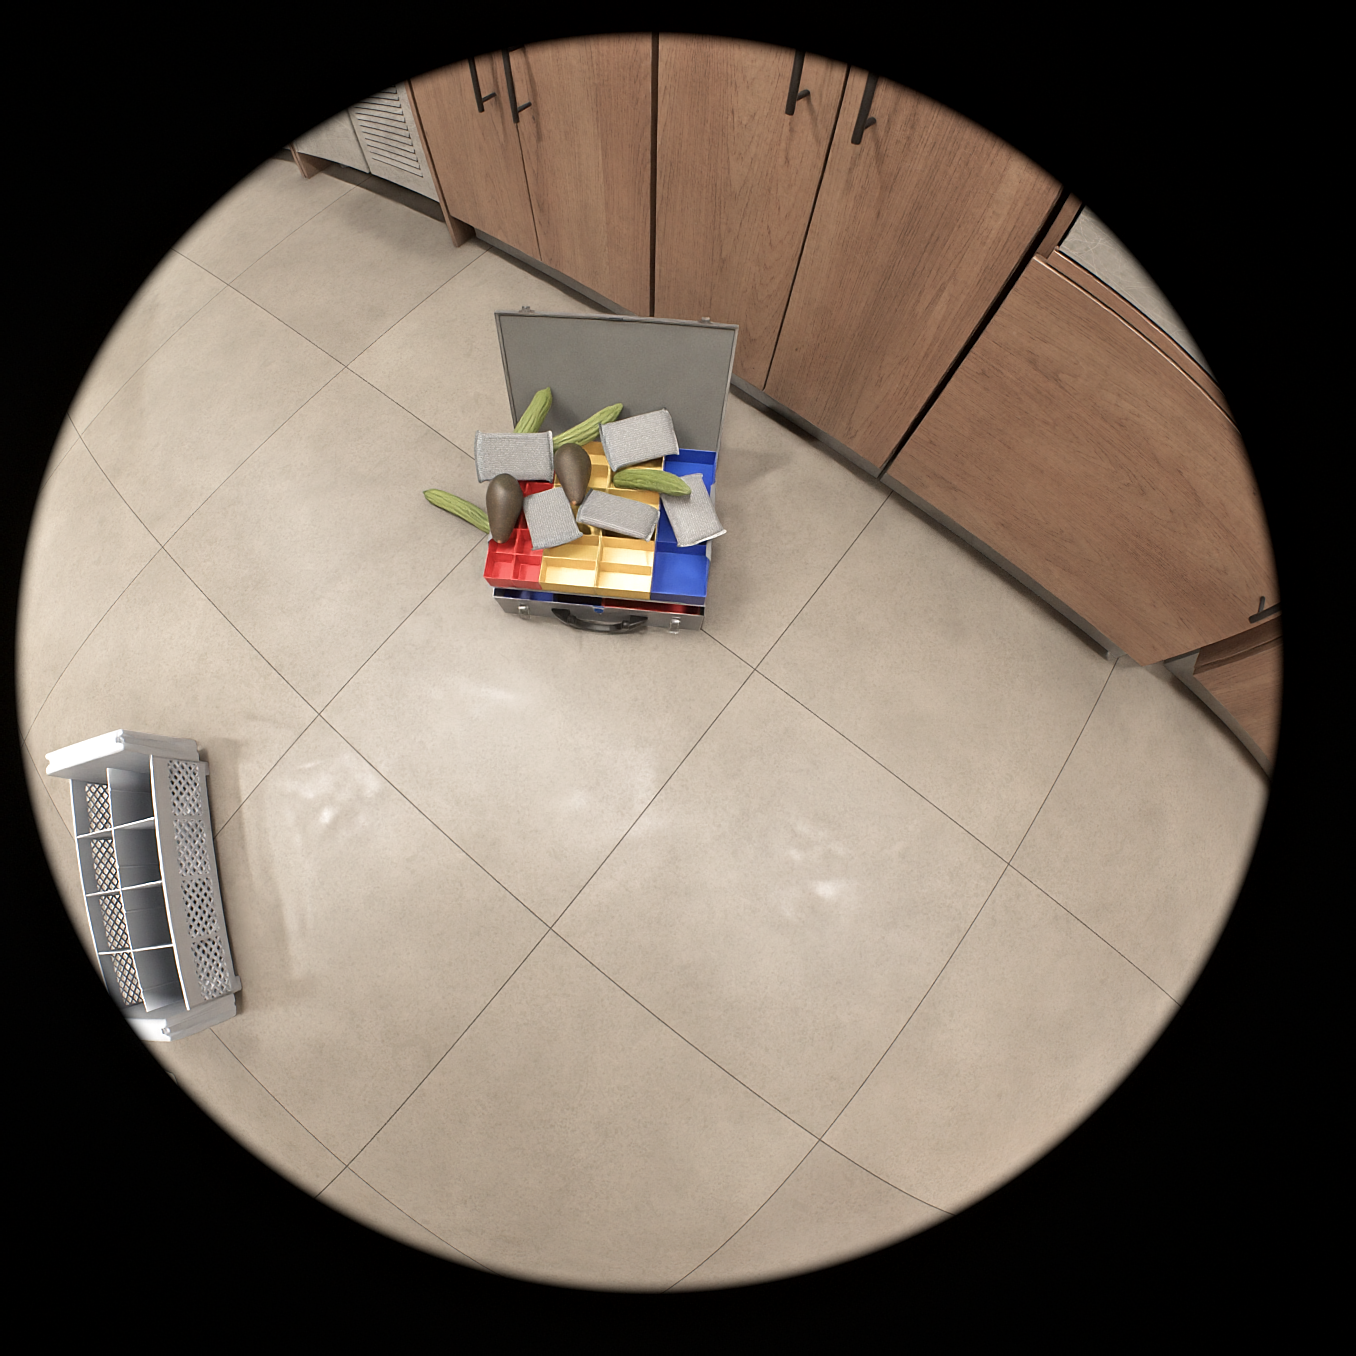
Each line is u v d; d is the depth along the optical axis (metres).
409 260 1.318
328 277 1.309
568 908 0.942
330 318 1.270
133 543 1.116
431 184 1.170
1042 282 0.583
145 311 1.315
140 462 1.171
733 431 1.181
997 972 0.911
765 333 0.957
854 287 0.769
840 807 0.986
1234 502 0.593
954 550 1.114
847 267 0.749
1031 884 0.949
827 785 0.996
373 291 1.291
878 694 1.038
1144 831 0.970
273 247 1.352
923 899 0.945
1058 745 1.014
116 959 0.807
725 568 1.101
